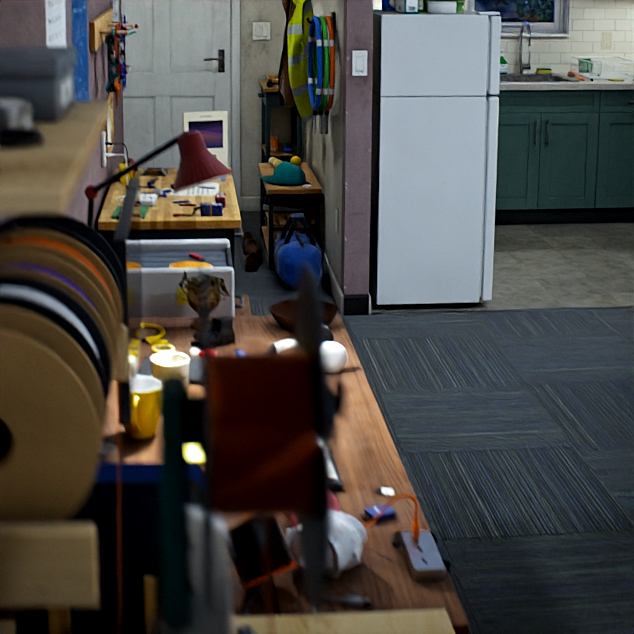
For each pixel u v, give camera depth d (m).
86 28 3.494
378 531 1.929
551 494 3.639
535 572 3.165
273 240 6.970
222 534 0.798
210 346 2.848
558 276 6.144
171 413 0.657
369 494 2.066
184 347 2.860
